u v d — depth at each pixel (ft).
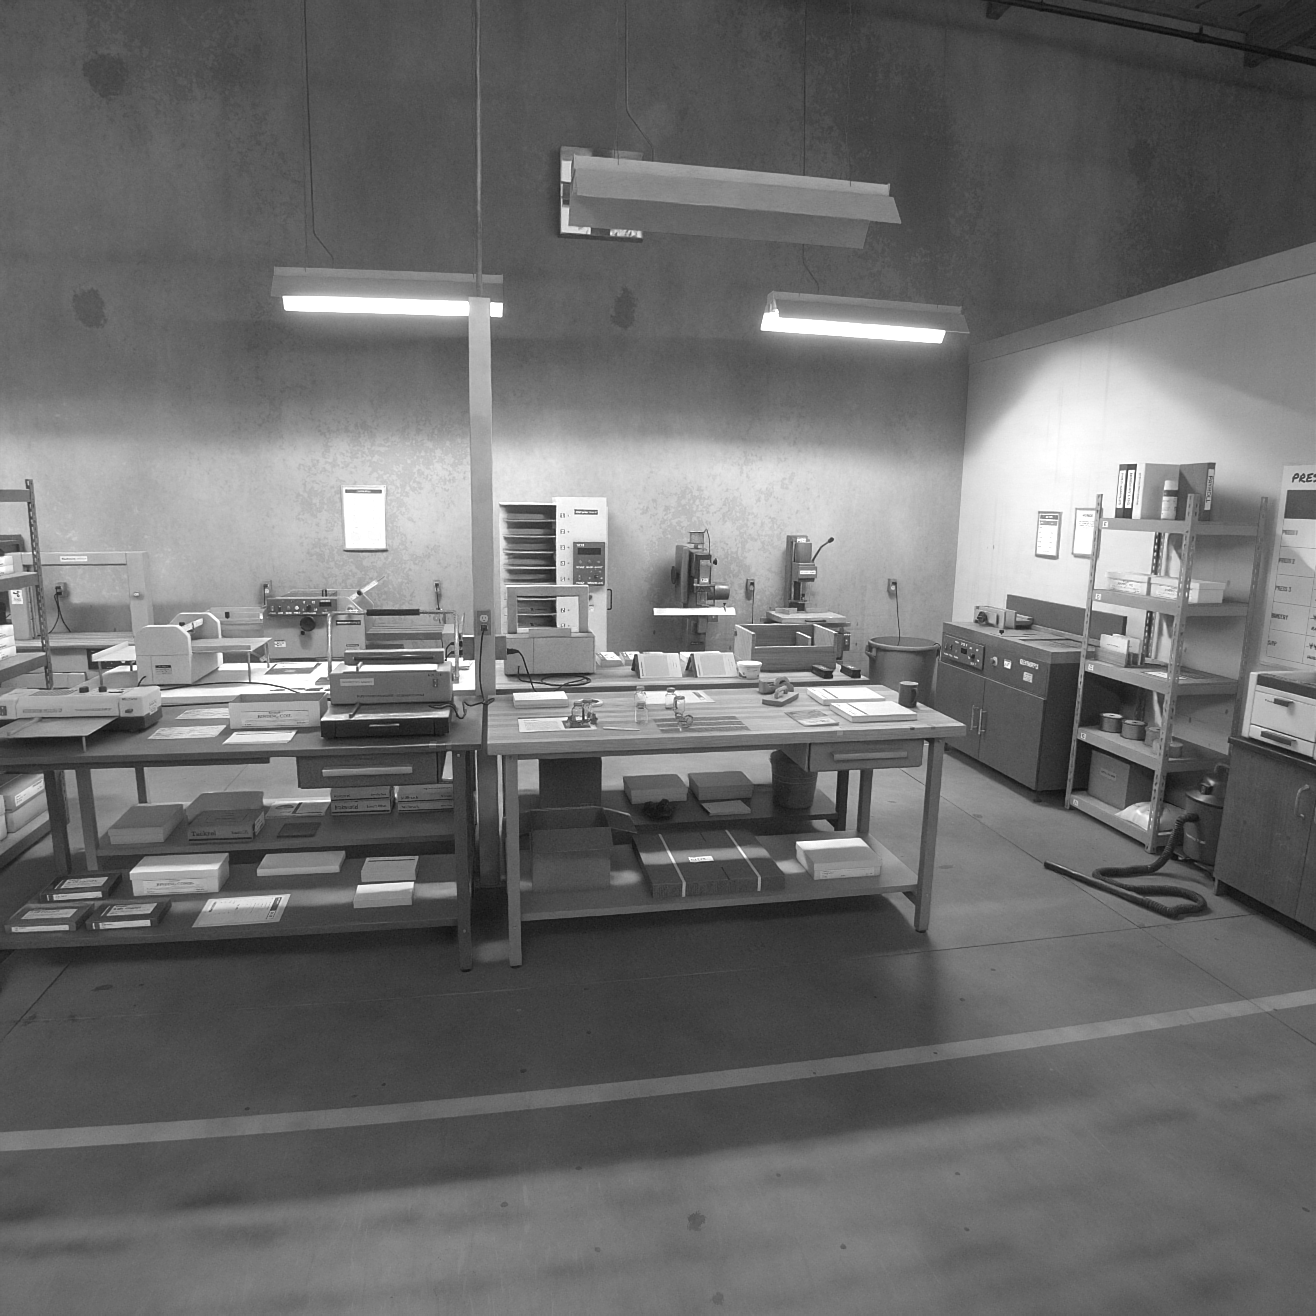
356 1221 6.636
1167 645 15.718
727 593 21.022
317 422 19.526
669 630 21.962
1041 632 18.435
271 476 19.550
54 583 19.073
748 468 21.583
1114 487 17.012
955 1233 6.598
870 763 10.860
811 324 17.287
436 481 20.254
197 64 17.720
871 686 13.115
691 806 14.392
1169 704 13.679
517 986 10.097
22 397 18.265
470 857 12.179
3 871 12.714
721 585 21.008
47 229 17.760
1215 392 14.433
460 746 9.699
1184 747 14.679
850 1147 7.555
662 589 21.736
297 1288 6.004
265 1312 5.795
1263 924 11.659
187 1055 8.611
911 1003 9.832
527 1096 8.186
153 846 12.260
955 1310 5.915
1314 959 10.693
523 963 10.613
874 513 22.415
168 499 19.221
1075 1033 9.229
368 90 18.450
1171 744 14.142
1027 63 21.010
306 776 9.587
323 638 18.302
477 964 10.565
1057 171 21.664
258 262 18.683
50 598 19.113
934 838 11.251
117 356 18.487
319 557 20.070
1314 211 23.255
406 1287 6.058
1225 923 11.706
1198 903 12.038
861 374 21.682
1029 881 13.103
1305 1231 6.482
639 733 10.268
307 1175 7.093
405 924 10.282
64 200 17.720
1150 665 15.231
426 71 18.594
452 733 10.135
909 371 21.900
